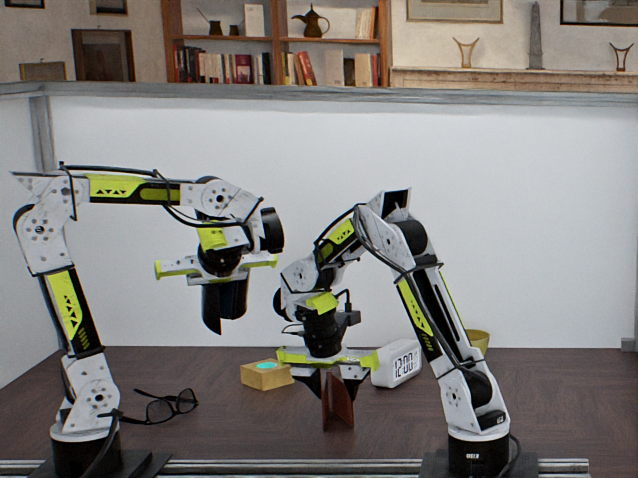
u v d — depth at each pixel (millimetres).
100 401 1565
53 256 1486
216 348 2394
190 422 1943
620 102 2289
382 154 2315
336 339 1848
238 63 5896
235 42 6016
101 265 2342
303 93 2246
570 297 2433
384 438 1891
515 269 2406
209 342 2406
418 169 2329
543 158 2341
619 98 2287
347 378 1872
